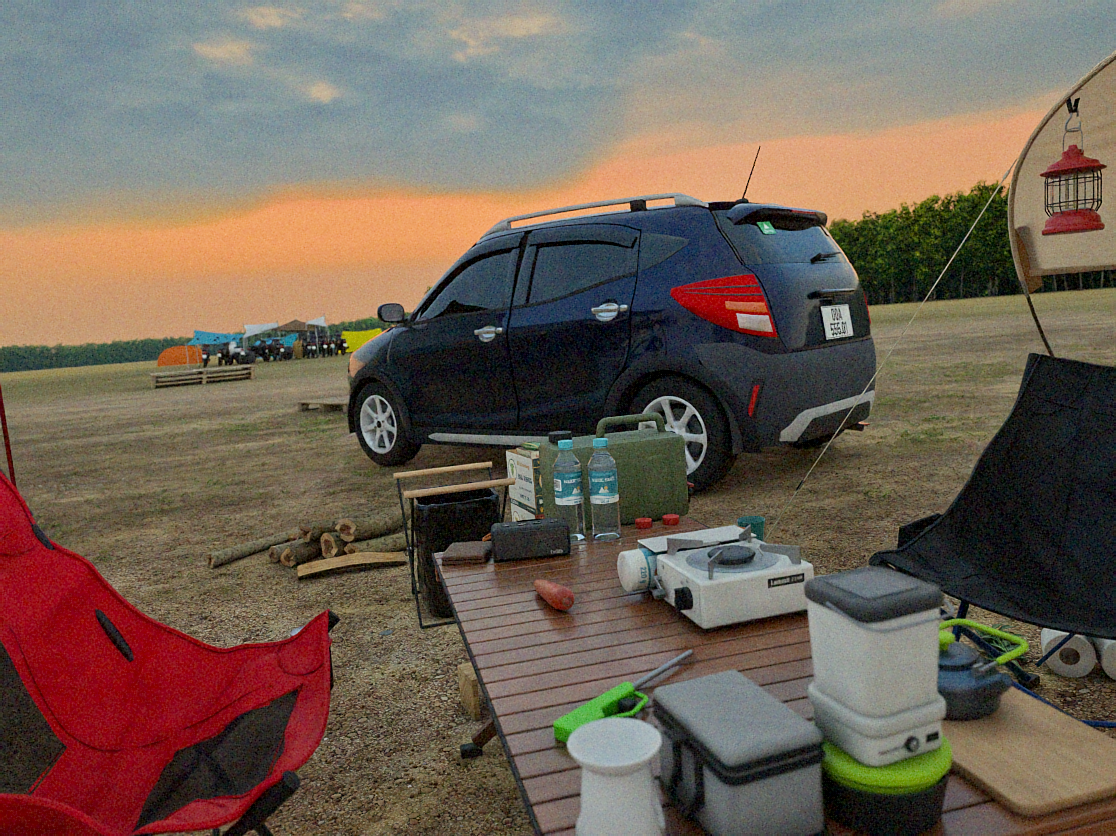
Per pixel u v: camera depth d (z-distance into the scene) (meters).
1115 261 2.198
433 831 1.586
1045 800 0.789
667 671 1.165
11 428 12.114
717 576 1.298
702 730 0.786
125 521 4.747
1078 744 0.879
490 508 2.726
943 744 0.795
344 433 8.225
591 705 1.038
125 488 5.911
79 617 1.463
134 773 1.368
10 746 1.296
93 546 4.185
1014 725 0.927
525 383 4.898
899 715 0.761
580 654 1.248
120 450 8.108
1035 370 1.938
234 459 6.971
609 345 4.422
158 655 1.485
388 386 5.720
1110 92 1.763
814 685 0.831
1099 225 1.695
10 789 1.267
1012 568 1.773
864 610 0.742
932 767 0.760
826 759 0.788
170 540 4.185
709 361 4.080
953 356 11.806
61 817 0.995
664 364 4.195
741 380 4.044
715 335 4.075
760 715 0.804
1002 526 1.824
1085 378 1.893
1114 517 1.795
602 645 1.275
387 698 2.179
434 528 2.683
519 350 4.867
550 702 1.099
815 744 0.764
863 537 3.296
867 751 0.763
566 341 4.615
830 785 0.789
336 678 2.267
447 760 1.842
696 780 0.798
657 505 2.180
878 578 0.810
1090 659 1.977
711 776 0.772
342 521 3.527
